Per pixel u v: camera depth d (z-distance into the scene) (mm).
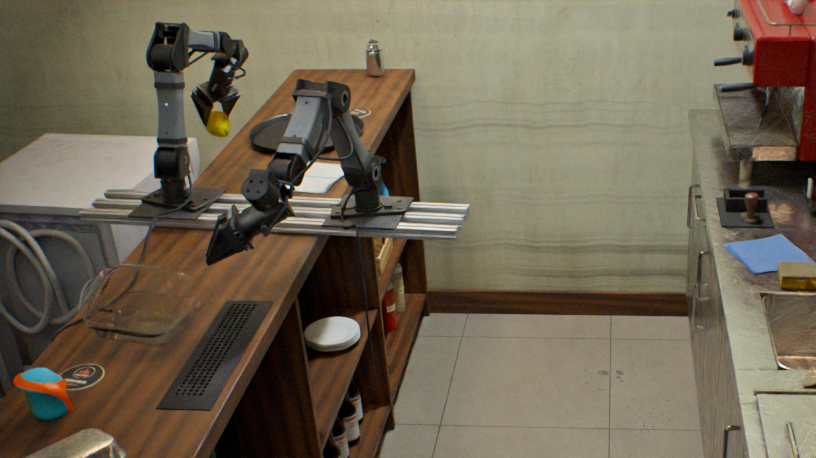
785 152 3202
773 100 3572
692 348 3862
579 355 4073
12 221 3353
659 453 3526
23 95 4026
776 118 3415
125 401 2006
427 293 4310
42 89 4009
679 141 3954
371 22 3801
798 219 3028
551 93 3893
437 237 2588
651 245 4180
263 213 2172
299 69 3888
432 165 4068
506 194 4109
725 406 2728
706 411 3264
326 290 3406
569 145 3991
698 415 3710
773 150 3202
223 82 2921
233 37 3861
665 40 3766
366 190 2624
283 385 2630
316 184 2912
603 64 3825
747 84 3270
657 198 4077
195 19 3835
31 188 3424
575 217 4140
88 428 1865
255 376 2622
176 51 2611
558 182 4070
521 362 4038
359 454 3377
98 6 3832
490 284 4315
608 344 4139
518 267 4267
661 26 3742
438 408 3782
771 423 2138
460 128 3984
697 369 3625
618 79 3850
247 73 3927
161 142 2670
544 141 3989
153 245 2606
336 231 2626
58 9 3846
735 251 2847
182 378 2055
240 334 2197
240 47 2942
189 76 3947
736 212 3064
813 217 3038
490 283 4313
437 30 3801
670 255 4196
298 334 2550
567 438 3610
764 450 2090
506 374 3967
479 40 3810
